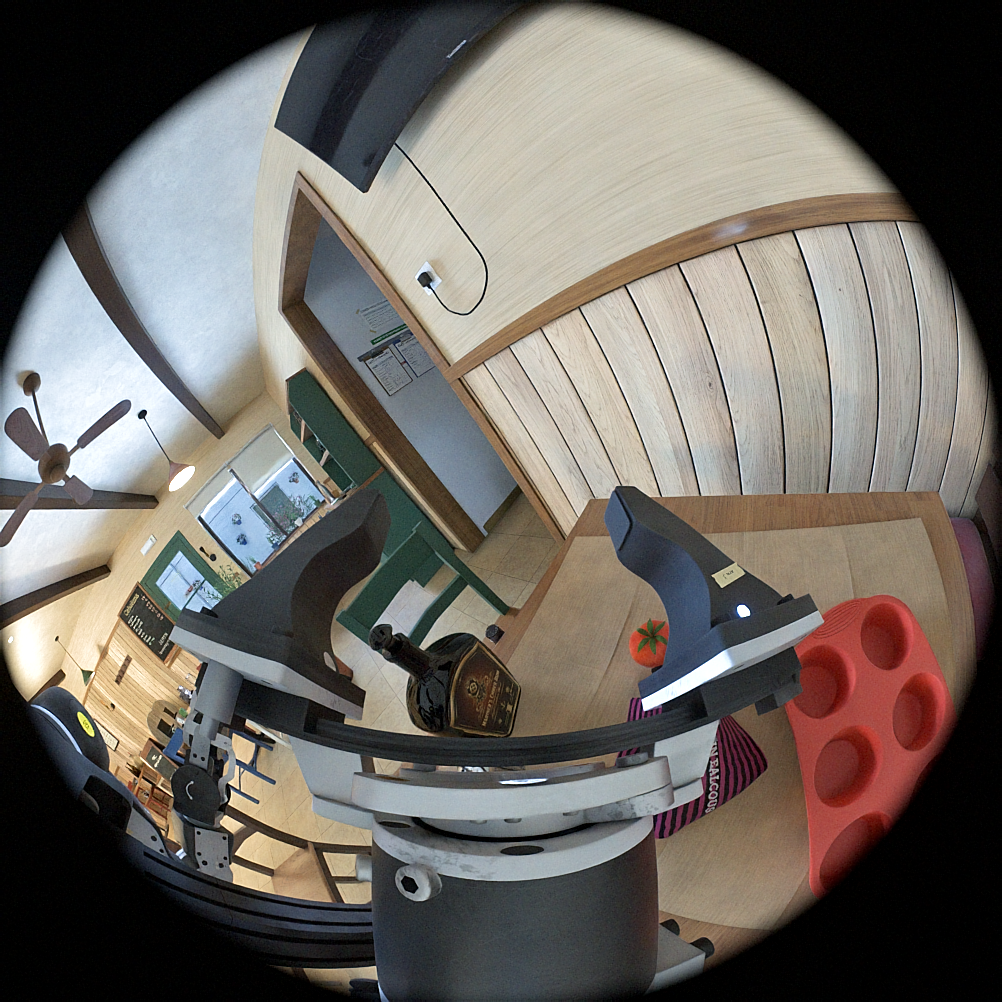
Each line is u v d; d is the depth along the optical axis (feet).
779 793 0.266
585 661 1.095
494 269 1.874
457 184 1.352
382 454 6.287
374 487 6.532
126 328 1.546
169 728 4.387
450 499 6.857
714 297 1.150
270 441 10.293
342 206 1.846
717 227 0.791
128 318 1.457
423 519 7.328
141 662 5.276
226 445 9.018
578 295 1.658
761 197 0.489
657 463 2.344
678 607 0.258
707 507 1.301
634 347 1.758
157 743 3.600
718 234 0.819
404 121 0.783
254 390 9.094
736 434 1.662
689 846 0.308
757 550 0.928
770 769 0.348
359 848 1.613
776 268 0.748
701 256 1.014
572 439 2.793
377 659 5.869
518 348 2.372
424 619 2.469
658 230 1.047
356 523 0.285
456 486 7.008
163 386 3.910
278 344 5.609
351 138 0.899
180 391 4.356
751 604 0.190
